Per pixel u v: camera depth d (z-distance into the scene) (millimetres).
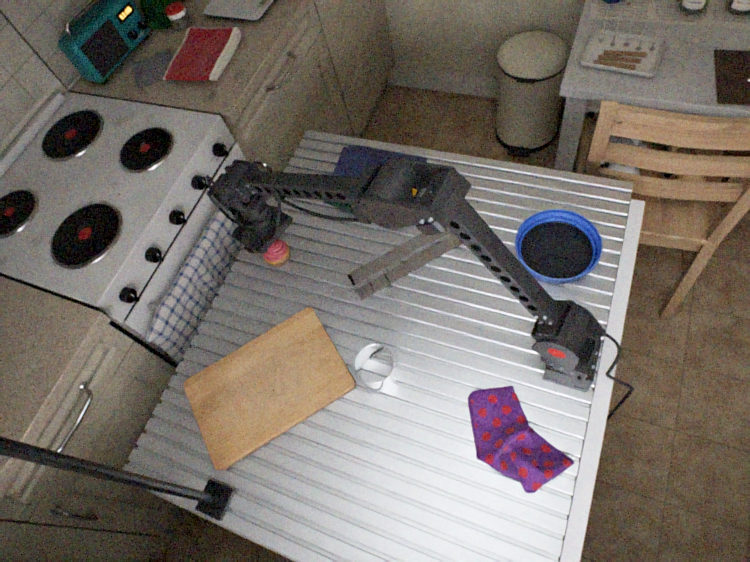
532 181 1245
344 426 1042
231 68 1492
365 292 1182
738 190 1237
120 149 1407
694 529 1502
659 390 1708
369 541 932
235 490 1032
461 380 1043
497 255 778
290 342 1136
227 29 1525
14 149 1461
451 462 972
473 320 1102
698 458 1589
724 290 1827
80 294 1186
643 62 1420
